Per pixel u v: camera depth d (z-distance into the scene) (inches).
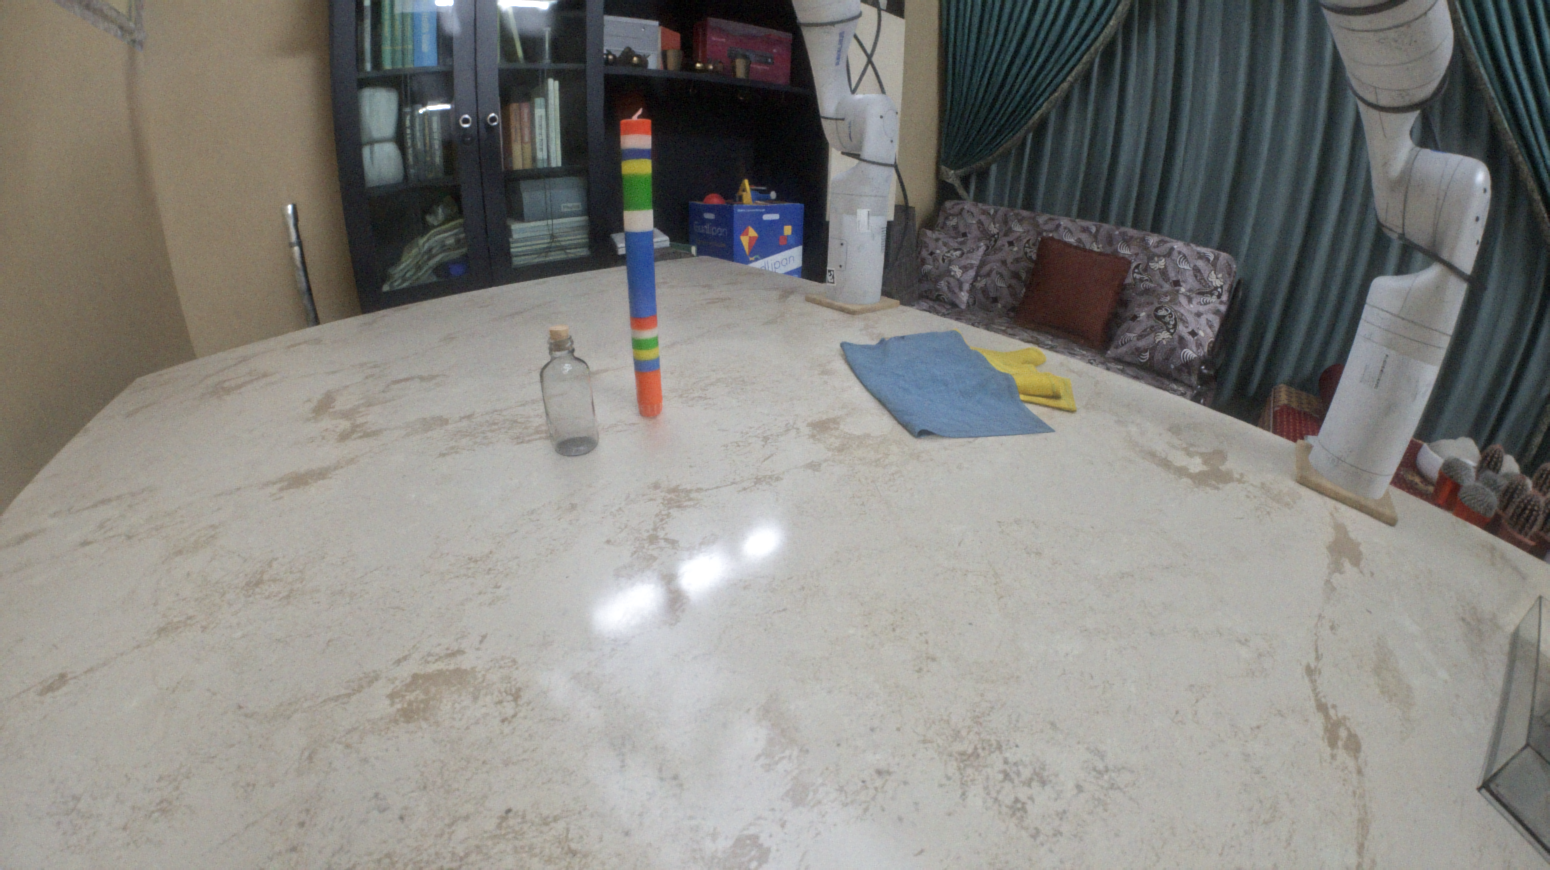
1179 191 73.33
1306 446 15.95
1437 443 34.95
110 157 20.95
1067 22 74.65
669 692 8.25
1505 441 35.25
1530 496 19.22
